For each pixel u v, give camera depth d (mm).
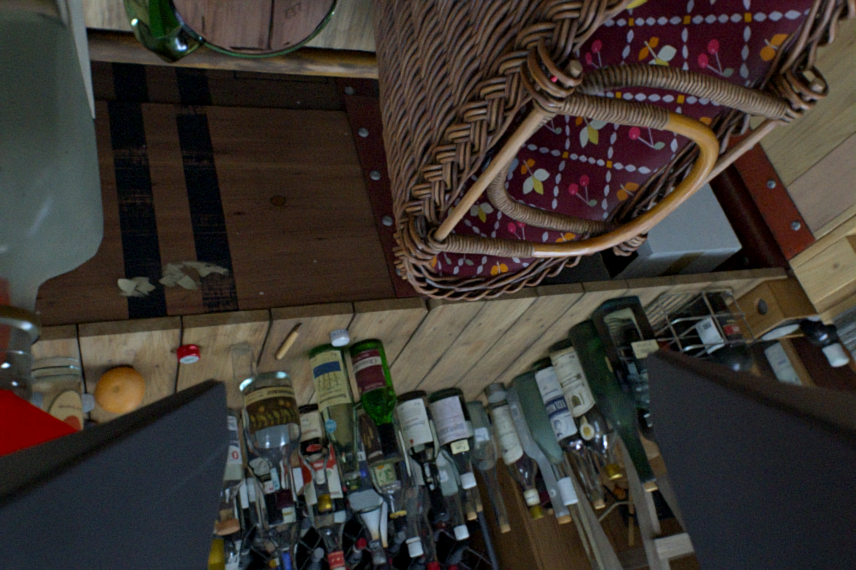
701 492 100
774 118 425
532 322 1371
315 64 684
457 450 1543
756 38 420
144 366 1114
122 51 620
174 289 1065
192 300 1066
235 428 1352
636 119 379
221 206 1161
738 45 430
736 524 91
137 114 1198
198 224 1132
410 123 478
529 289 1270
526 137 376
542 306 1311
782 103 417
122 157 1149
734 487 90
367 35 637
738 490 89
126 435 88
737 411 88
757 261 1544
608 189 527
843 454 68
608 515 2505
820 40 407
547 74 365
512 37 376
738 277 1451
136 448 89
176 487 99
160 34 476
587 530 2064
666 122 387
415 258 463
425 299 1211
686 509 106
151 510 92
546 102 351
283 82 1341
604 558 2002
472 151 409
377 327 1206
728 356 1397
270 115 1287
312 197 1227
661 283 1377
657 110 384
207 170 1187
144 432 91
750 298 1518
